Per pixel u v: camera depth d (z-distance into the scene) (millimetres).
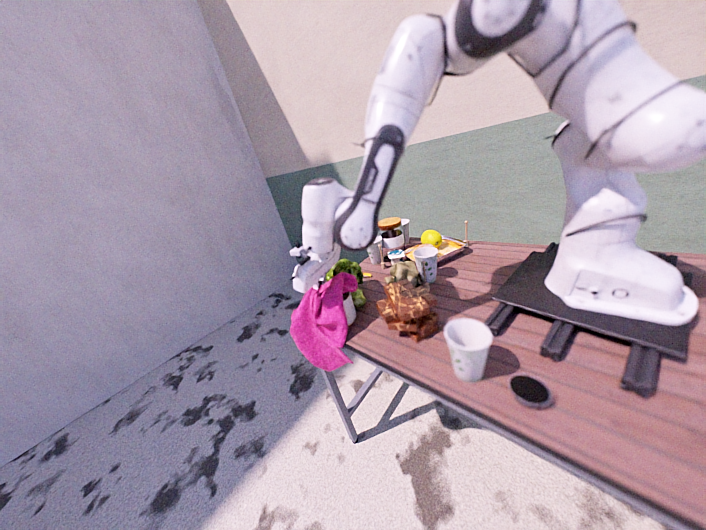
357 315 741
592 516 797
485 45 336
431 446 1071
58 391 1677
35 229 1505
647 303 464
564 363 459
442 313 658
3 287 1454
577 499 836
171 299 2064
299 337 728
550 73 386
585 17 334
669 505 287
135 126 1753
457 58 391
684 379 392
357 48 1235
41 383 1616
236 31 1765
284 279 2844
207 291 2259
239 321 2399
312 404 1395
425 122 1182
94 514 1173
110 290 1785
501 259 819
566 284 539
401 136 422
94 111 1605
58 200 1551
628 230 453
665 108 332
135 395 1830
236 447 1284
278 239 2710
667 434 340
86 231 1656
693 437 332
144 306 1941
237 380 1705
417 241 1118
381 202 467
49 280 1574
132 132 1746
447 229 1375
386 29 1107
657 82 342
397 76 403
